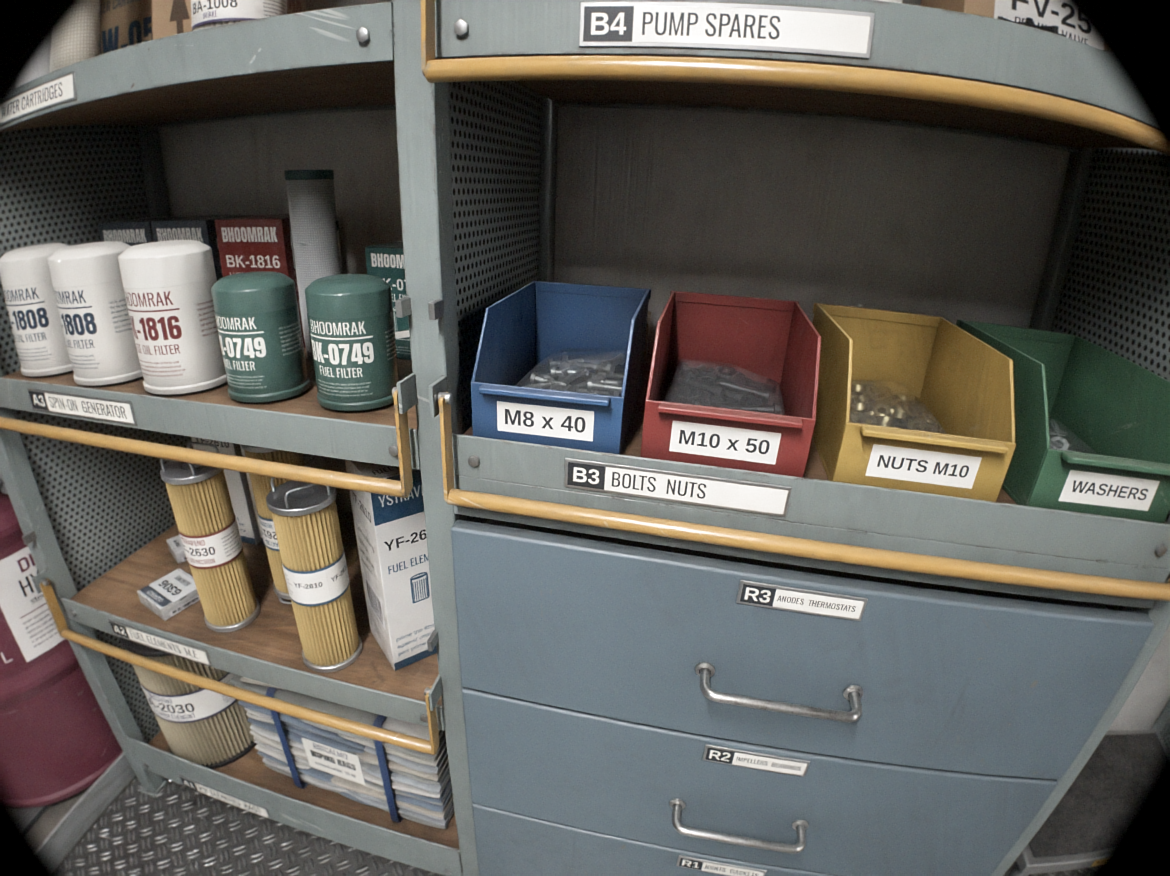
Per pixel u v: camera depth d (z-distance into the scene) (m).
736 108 0.717
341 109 0.821
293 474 0.589
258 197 0.945
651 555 0.552
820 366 0.613
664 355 0.661
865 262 0.791
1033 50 0.336
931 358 0.659
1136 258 0.552
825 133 0.737
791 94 0.591
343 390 0.619
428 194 0.471
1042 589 0.491
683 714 0.618
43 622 0.925
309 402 0.659
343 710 0.881
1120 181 0.575
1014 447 0.463
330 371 0.612
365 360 0.612
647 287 0.871
